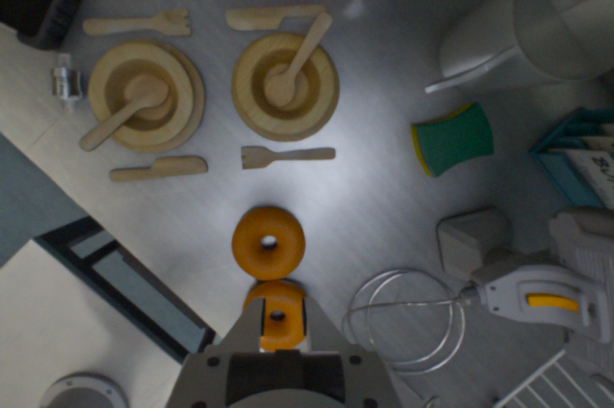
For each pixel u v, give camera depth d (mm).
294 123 436
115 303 532
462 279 478
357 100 471
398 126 479
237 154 472
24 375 530
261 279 466
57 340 525
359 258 506
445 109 479
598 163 423
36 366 529
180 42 446
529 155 497
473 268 438
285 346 477
